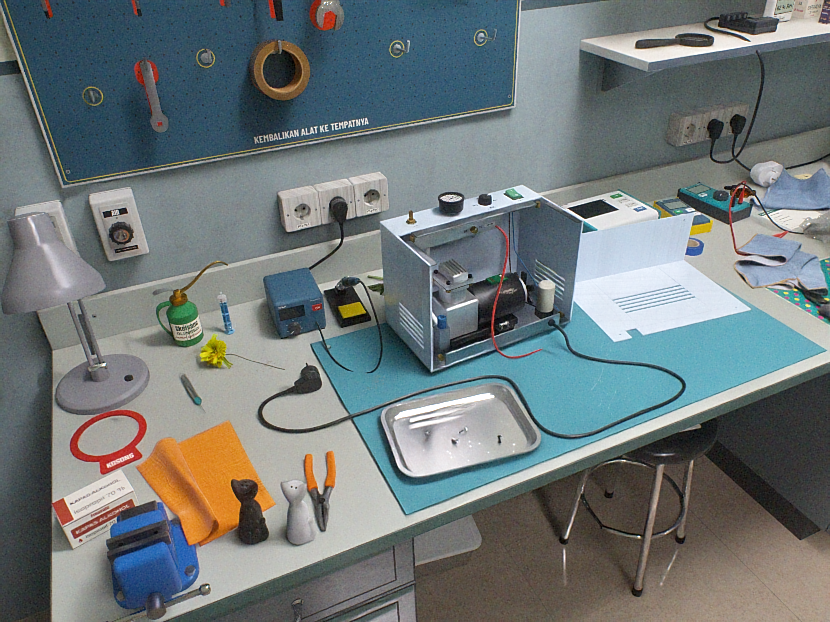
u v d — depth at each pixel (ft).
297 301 4.549
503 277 4.469
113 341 4.707
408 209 5.357
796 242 5.354
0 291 4.376
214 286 4.892
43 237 3.021
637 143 6.006
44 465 5.162
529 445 3.720
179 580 2.897
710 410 3.968
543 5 4.947
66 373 4.423
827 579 6.257
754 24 5.134
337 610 3.612
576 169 5.866
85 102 3.980
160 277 4.782
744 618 5.965
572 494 7.179
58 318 4.533
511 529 6.829
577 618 6.013
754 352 4.369
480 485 3.505
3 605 5.678
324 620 3.613
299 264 5.093
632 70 5.147
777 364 4.261
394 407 3.938
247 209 4.795
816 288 4.853
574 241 4.337
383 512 3.401
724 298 4.894
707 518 6.869
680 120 5.907
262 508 3.440
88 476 3.664
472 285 4.434
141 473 3.660
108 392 4.150
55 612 2.996
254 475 3.628
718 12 5.643
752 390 4.081
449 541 6.292
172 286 4.757
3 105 3.862
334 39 4.394
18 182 4.096
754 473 6.948
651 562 6.463
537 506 7.061
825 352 4.365
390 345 4.539
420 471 3.591
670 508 6.987
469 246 4.722
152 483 3.598
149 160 4.297
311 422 3.964
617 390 4.095
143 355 4.561
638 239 5.105
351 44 4.456
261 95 4.382
